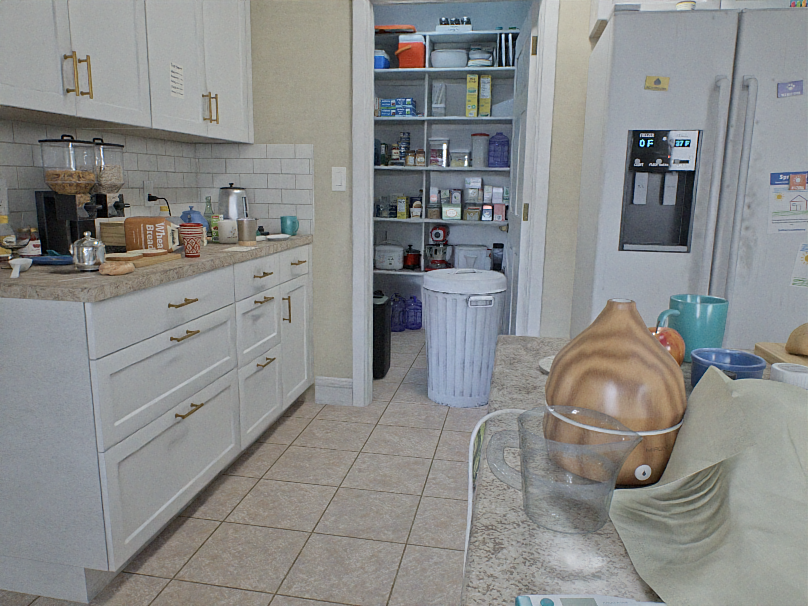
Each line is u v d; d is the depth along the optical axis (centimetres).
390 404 332.2
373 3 292.5
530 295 299.5
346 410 322.4
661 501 51.9
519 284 313.7
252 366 251.1
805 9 189.5
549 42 276.0
